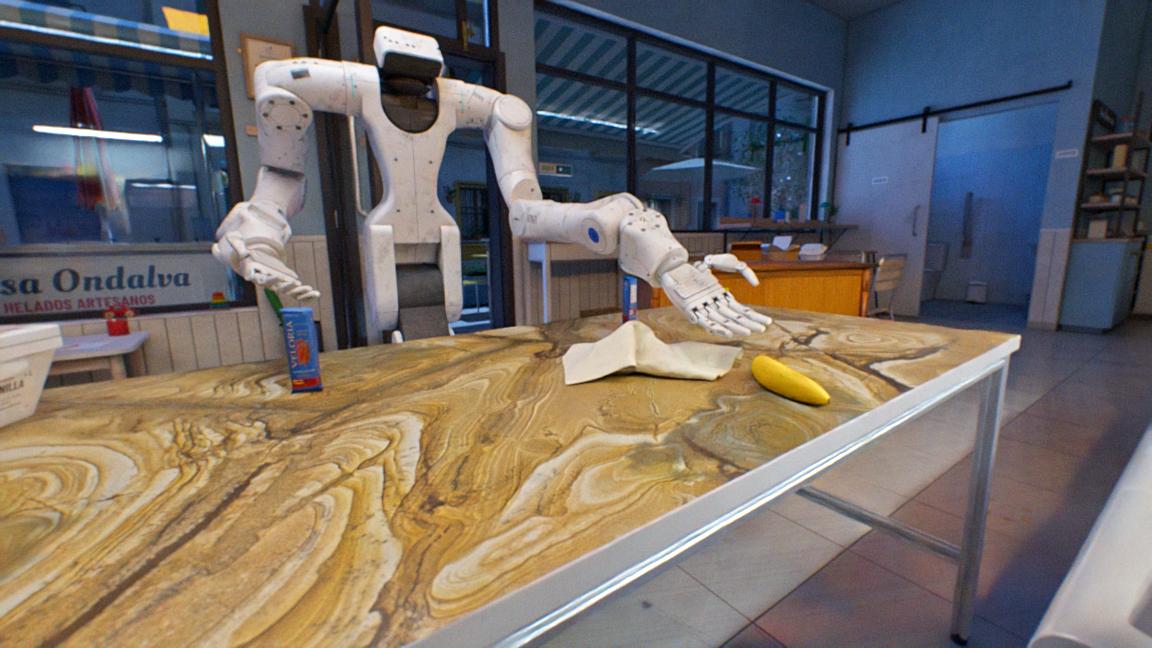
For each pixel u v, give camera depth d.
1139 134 3.930
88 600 0.264
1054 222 4.296
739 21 4.476
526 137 1.116
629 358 0.659
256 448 0.459
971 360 0.751
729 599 1.180
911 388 0.612
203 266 2.720
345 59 2.142
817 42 5.247
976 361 0.767
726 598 1.184
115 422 0.533
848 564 1.300
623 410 0.548
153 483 0.394
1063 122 4.182
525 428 0.499
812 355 0.792
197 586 0.274
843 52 5.575
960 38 4.706
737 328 0.650
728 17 4.383
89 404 0.595
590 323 1.130
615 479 0.390
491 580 0.275
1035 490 1.664
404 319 1.066
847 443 0.509
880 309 3.115
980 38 4.581
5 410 0.519
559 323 1.136
